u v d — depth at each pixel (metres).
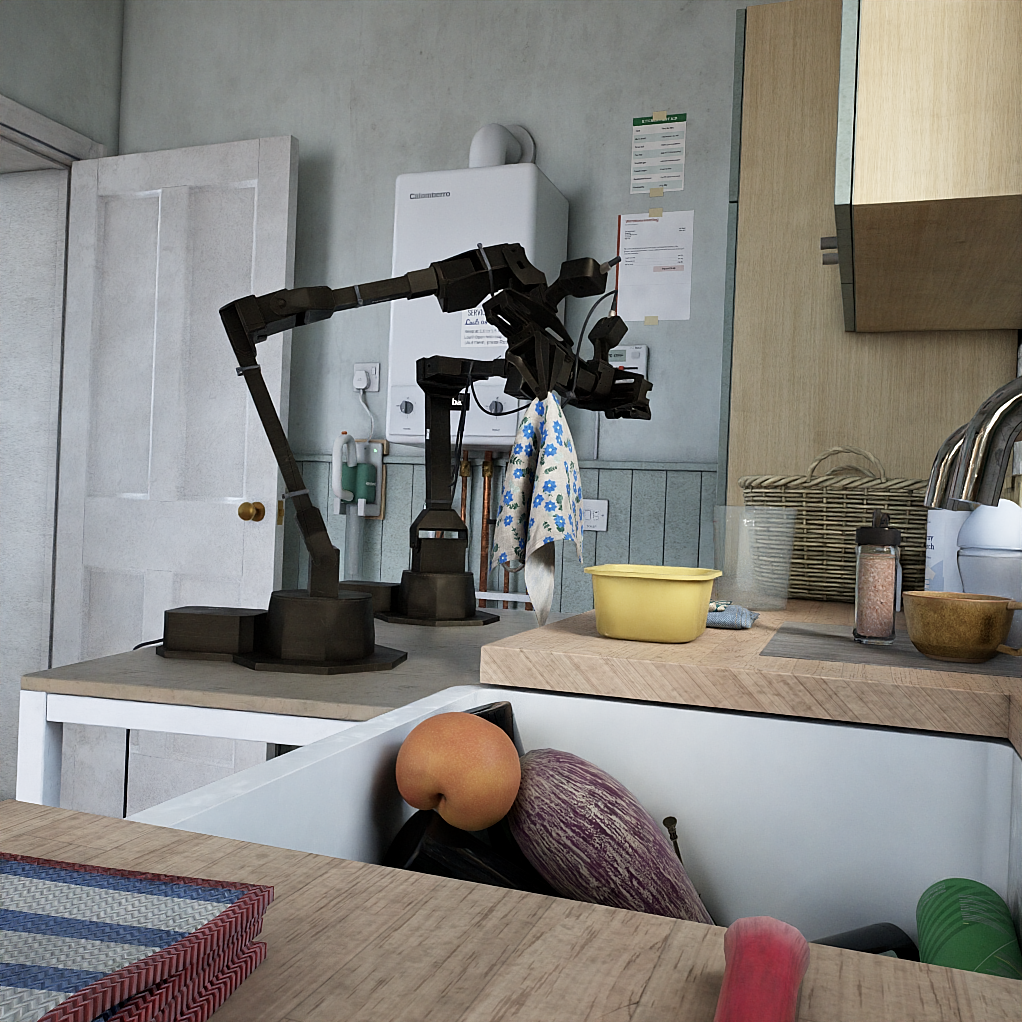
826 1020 0.253
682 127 2.676
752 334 2.100
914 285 1.603
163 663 1.143
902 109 1.191
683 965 0.281
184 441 2.958
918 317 1.849
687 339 2.665
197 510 2.922
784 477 1.554
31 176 3.241
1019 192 1.147
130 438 3.037
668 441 2.680
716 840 0.845
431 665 1.207
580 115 2.775
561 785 0.730
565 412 2.779
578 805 0.725
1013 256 1.409
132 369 3.038
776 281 2.084
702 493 2.635
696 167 2.663
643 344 2.706
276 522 2.824
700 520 2.637
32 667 3.216
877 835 0.801
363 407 2.996
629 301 2.720
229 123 3.172
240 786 0.573
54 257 3.205
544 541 1.077
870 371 2.019
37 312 3.226
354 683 1.066
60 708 1.027
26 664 3.225
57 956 0.216
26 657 3.225
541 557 1.154
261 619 1.221
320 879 0.334
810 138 2.064
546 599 1.167
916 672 0.857
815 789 0.818
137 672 1.079
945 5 1.176
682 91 2.678
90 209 3.090
